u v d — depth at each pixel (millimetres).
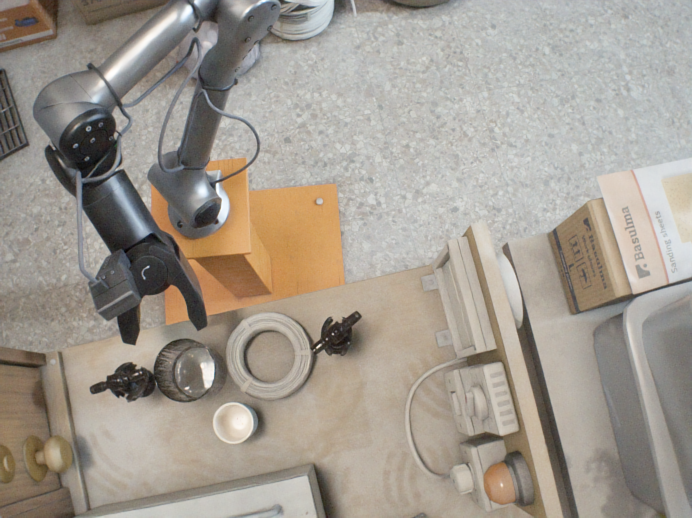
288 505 725
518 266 883
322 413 875
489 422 708
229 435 841
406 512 848
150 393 833
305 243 1692
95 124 585
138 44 591
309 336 897
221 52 700
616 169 1772
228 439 812
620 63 1847
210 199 912
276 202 1714
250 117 1778
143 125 1768
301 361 857
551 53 1846
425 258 1703
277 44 1830
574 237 801
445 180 1751
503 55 1839
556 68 1835
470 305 716
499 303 684
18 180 1726
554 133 1790
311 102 1791
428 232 1719
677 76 1845
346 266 1694
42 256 1681
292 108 1786
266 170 1746
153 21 594
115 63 590
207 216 926
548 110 1805
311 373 886
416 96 1803
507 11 1873
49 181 1727
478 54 1837
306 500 726
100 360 882
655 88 1833
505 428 672
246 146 1759
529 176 1760
